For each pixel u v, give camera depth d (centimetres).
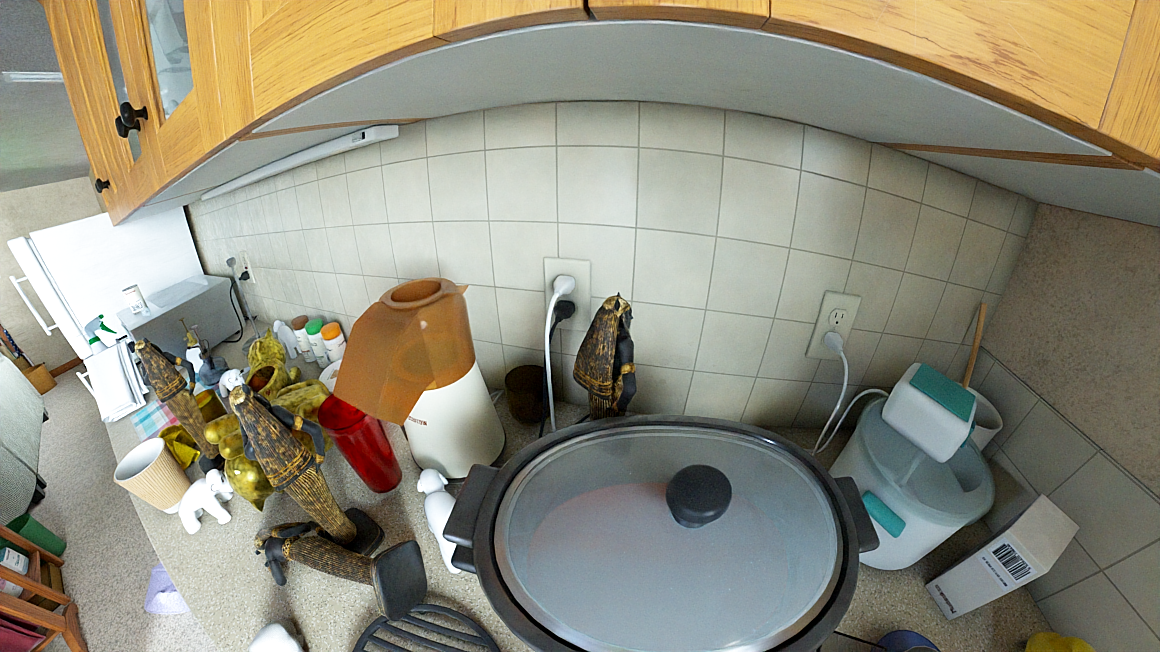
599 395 37.5
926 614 18.6
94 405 117.3
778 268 42.1
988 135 10.3
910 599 21.0
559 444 29.3
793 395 50.2
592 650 13.4
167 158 20.7
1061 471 15.9
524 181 45.7
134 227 56.5
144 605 43.6
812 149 33.5
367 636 21.5
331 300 68.8
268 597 22.2
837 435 49.6
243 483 29.0
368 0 10.4
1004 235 26.4
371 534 33.8
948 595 18.1
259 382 52.6
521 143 43.1
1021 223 24.4
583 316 52.7
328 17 11.0
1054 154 7.7
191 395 33.0
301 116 19.0
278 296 76.9
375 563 23.7
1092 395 14.2
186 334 55.6
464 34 11.7
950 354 37.6
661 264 46.5
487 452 45.5
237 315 74.5
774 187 37.5
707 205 41.2
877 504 25.0
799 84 15.9
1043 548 11.2
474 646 24.1
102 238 46.2
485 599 29.7
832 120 24.6
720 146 37.2
